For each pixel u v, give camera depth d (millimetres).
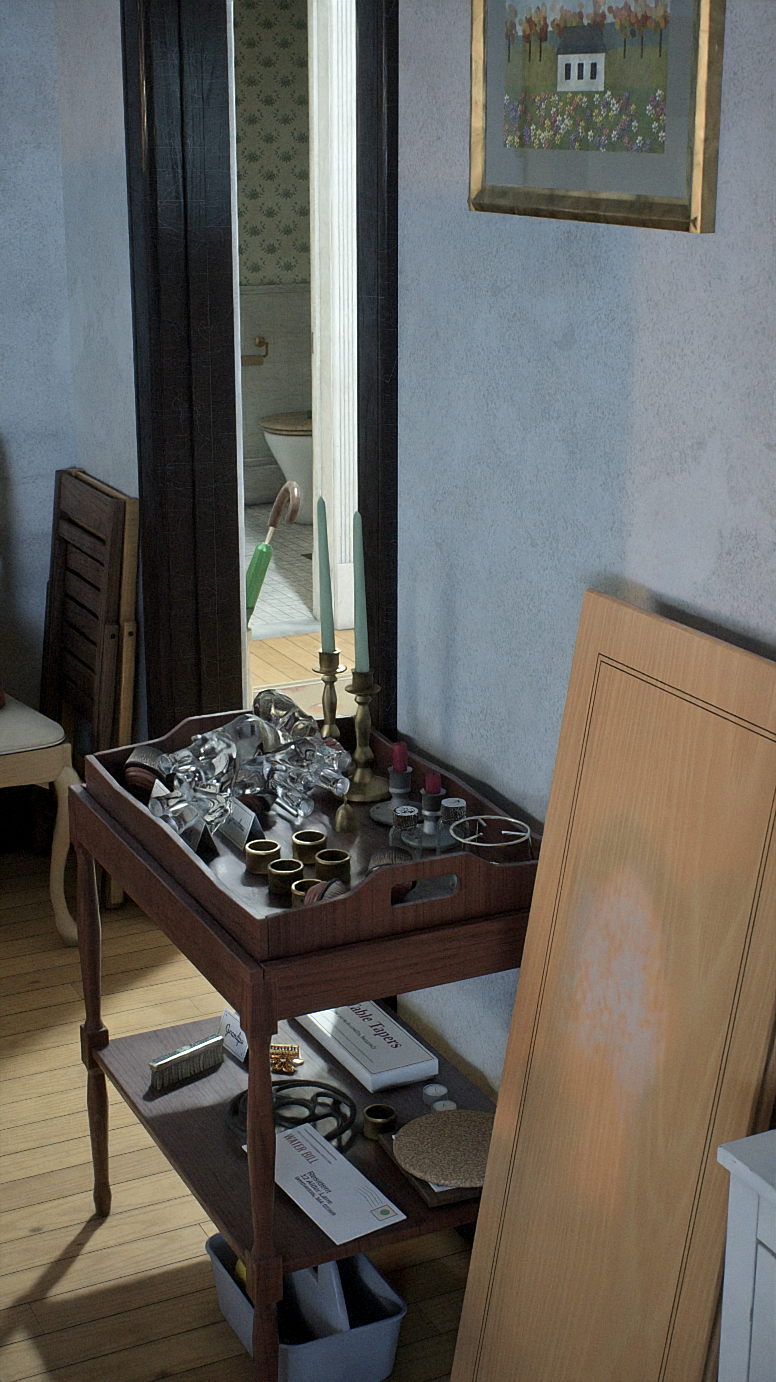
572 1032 2230
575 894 2231
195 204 3620
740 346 2045
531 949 2314
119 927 4042
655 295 2175
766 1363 1785
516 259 2441
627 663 2149
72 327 4177
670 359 2164
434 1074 2797
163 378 3695
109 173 3822
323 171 5951
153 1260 2877
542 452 2446
